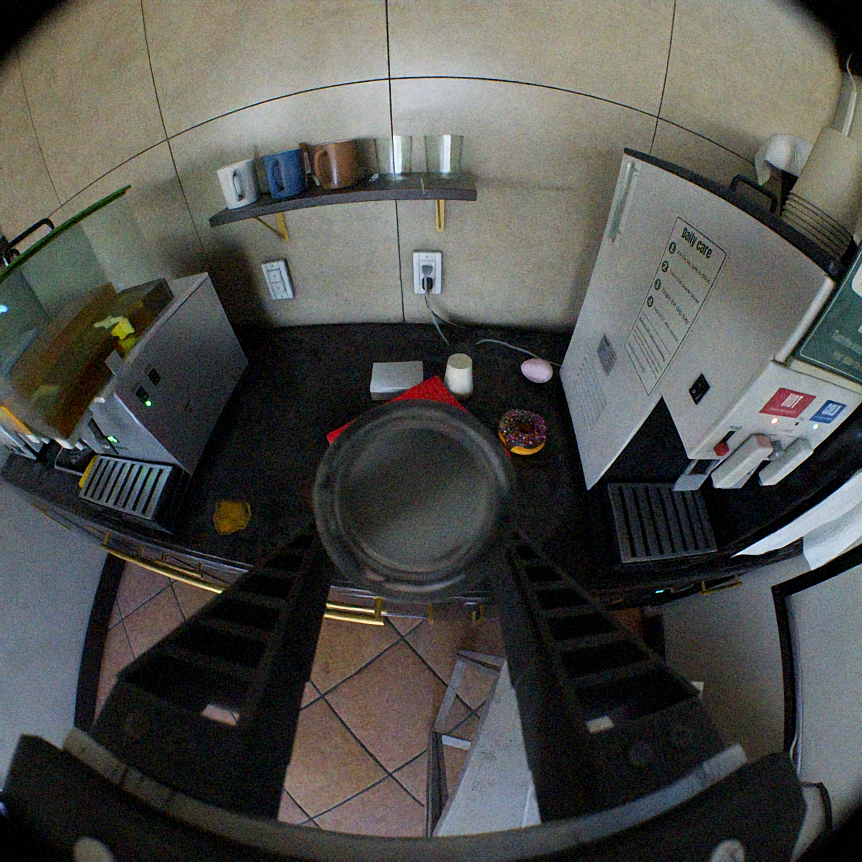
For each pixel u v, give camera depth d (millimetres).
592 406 575
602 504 536
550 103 420
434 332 898
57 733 450
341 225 689
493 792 282
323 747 920
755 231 163
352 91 423
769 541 369
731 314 219
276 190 466
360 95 432
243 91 384
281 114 448
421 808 762
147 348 444
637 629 1182
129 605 1182
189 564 819
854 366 139
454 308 880
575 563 521
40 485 579
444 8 269
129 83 261
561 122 450
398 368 752
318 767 859
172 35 205
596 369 551
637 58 282
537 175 560
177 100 354
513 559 72
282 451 667
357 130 498
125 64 212
